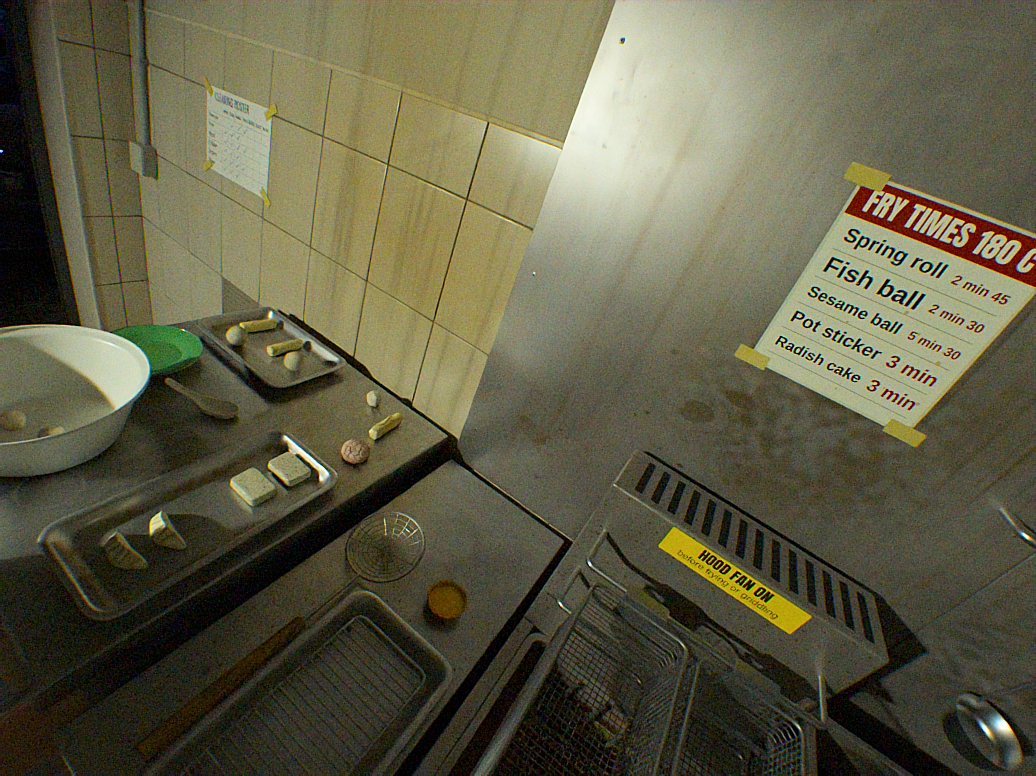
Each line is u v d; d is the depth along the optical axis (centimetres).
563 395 77.0
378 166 83.6
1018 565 49.2
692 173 55.7
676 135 55.2
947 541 52.7
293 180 97.7
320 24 80.1
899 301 48.2
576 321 71.3
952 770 60.3
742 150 51.9
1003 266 42.3
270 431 74.9
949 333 46.5
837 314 52.0
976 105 39.8
